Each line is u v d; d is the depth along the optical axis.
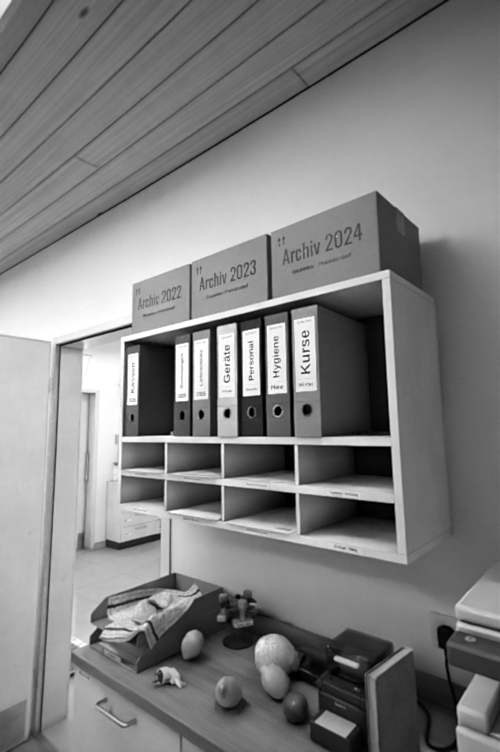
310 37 1.328
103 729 1.228
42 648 2.388
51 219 2.428
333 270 1.047
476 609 0.723
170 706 1.075
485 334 1.094
